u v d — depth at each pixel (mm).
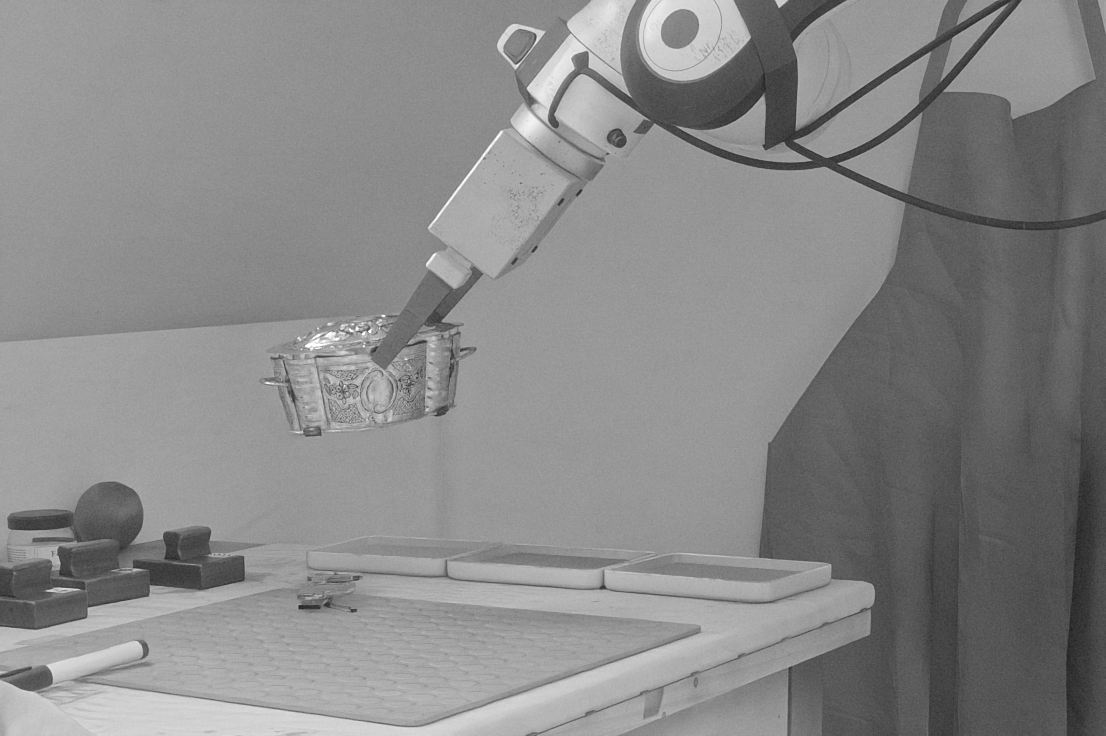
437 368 1440
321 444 2398
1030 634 2079
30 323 1994
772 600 1575
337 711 1241
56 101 1759
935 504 2147
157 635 1532
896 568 2156
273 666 1391
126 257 2014
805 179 2212
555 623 1505
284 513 2358
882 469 2160
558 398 2465
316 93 2008
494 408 2528
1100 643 2047
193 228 2052
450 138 2246
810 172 2207
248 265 2176
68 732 1065
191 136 1927
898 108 2132
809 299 2233
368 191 2219
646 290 2361
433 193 2317
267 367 2306
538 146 1342
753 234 2263
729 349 2306
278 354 1448
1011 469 2060
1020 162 2023
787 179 2225
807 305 2236
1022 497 2064
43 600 1608
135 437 2149
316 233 2217
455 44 2104
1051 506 2031
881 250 2170
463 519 2588
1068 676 2097
